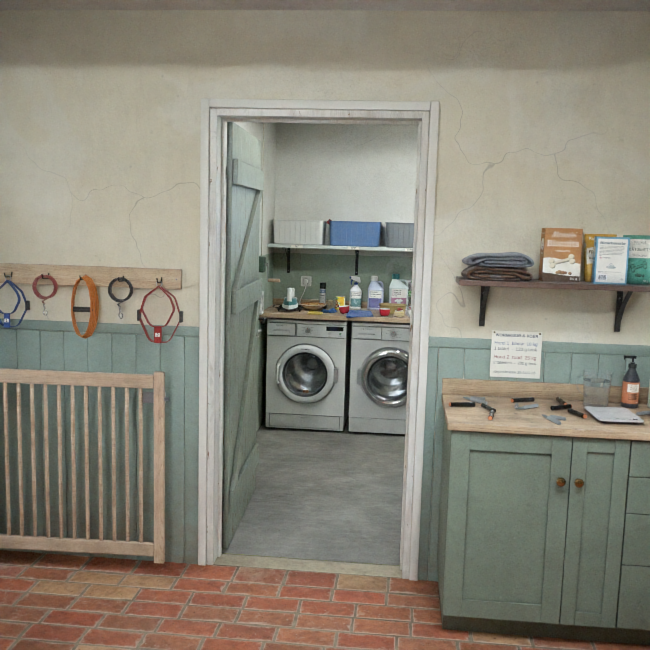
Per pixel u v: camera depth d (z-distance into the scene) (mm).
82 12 3359
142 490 3479
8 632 2995
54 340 3558
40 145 3453
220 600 3292
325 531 4053
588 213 3257
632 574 2929
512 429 2888
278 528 4075
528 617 2992
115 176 3439
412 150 6168
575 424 2932
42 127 3442
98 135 3423
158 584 3419
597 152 3220
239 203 3756
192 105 3363
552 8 3133
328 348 5857
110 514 3642
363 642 2995
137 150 3414
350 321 6248
